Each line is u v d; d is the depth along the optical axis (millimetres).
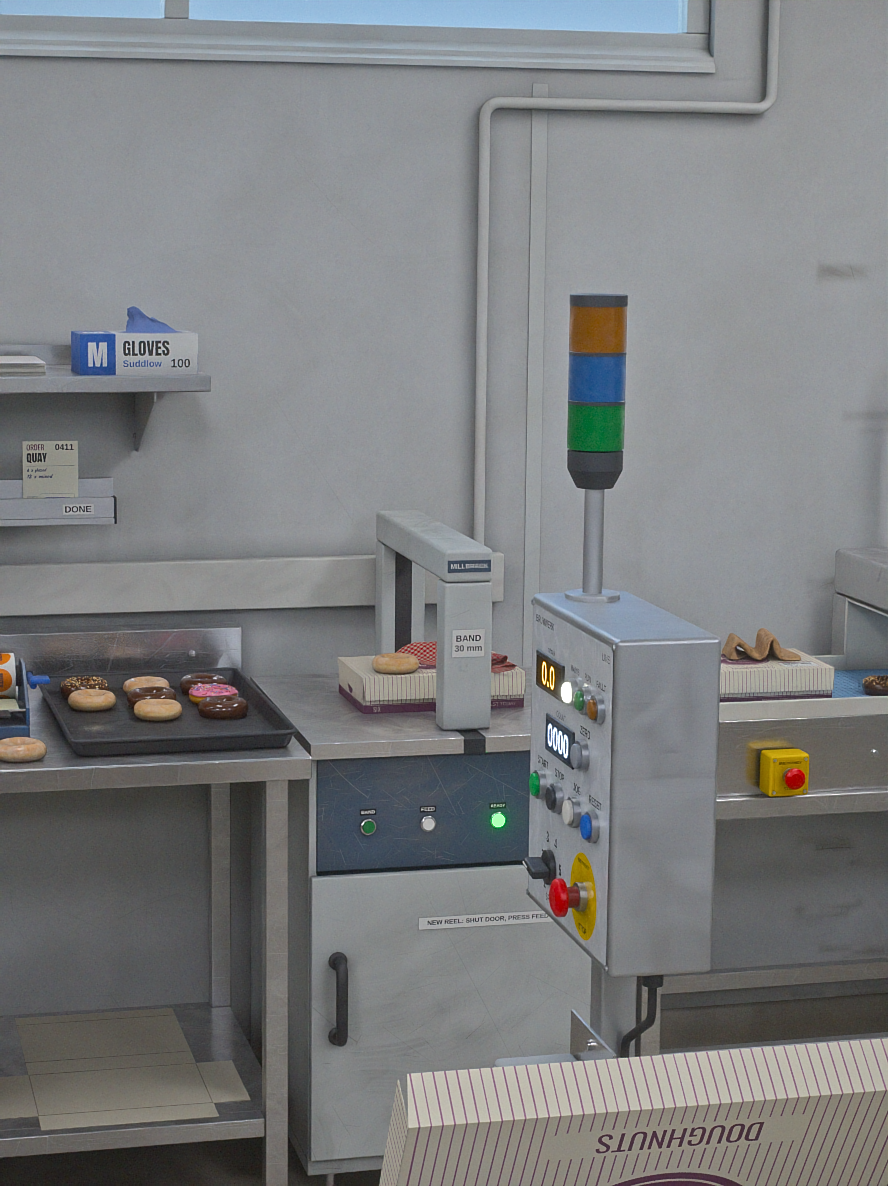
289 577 4922
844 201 5124
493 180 4934
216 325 4845
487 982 4454
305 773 4203
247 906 5052
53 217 4735
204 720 4468
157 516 4877
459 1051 4462
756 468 5171
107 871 4968
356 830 4368
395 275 4916
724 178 5052
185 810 4988
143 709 4447
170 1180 4650
